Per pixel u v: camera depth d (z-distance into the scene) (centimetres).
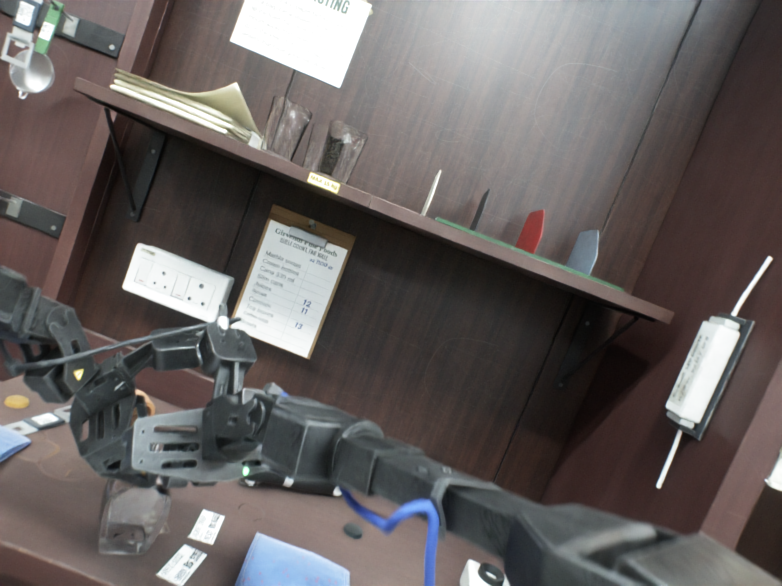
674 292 77.4
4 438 66.2
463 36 89.7
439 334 93.9
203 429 47.7
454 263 92.8
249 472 49.5
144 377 95.6
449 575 76.9
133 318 96.7
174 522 65.2
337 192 71.0
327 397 96.0
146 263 90.9
